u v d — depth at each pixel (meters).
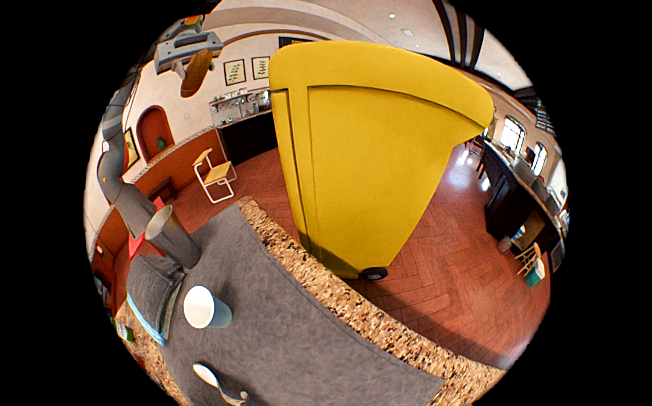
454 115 0.254
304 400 0.076
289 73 0.249
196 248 0.227
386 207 0.562
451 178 2.143
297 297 0.195
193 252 0.213
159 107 0.999
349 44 0.184
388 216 0.596
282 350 0.135
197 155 2.297
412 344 0.129
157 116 1.140
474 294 0.761
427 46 2.133
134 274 0.107
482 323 0.518
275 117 0.339
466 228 1.319
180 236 0.180
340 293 0.202
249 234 0.281
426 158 0.374
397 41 2.639
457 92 0.194
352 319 0.172
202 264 0.224
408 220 0.597
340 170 0.456
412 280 1.015
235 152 2.484
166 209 0.177
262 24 1.199
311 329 0.160
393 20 1.241
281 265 0.234
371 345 0.138
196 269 0.214
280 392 0.083
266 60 2.087
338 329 0.159
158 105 0.952
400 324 0.161
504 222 0.954
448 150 0.349
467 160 2.980
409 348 0.125
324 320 0.170
